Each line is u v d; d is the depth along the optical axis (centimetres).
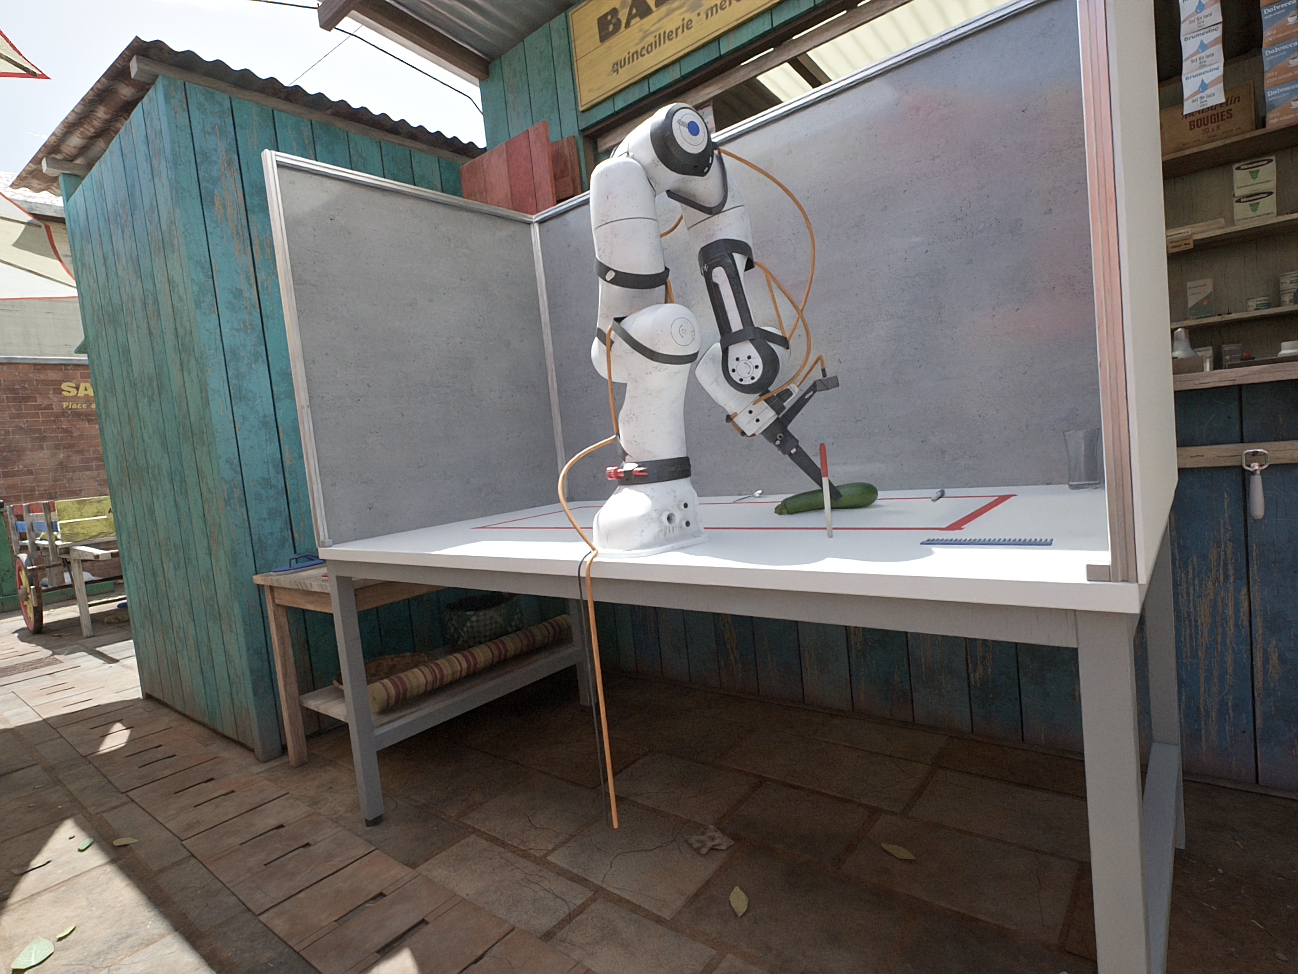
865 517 118.5
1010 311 137.4
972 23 134.3
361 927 130.2
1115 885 65.1
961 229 141.4
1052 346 133.5
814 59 279.3
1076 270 129.5
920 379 150.2
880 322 154.3
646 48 219.1
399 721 176.3
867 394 158.2
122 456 269.4
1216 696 148.2
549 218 217.1
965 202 140.3
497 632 237.1
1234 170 269.0
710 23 203.7
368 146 247.1
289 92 225.3
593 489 219.2
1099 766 64.8
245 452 211.6
